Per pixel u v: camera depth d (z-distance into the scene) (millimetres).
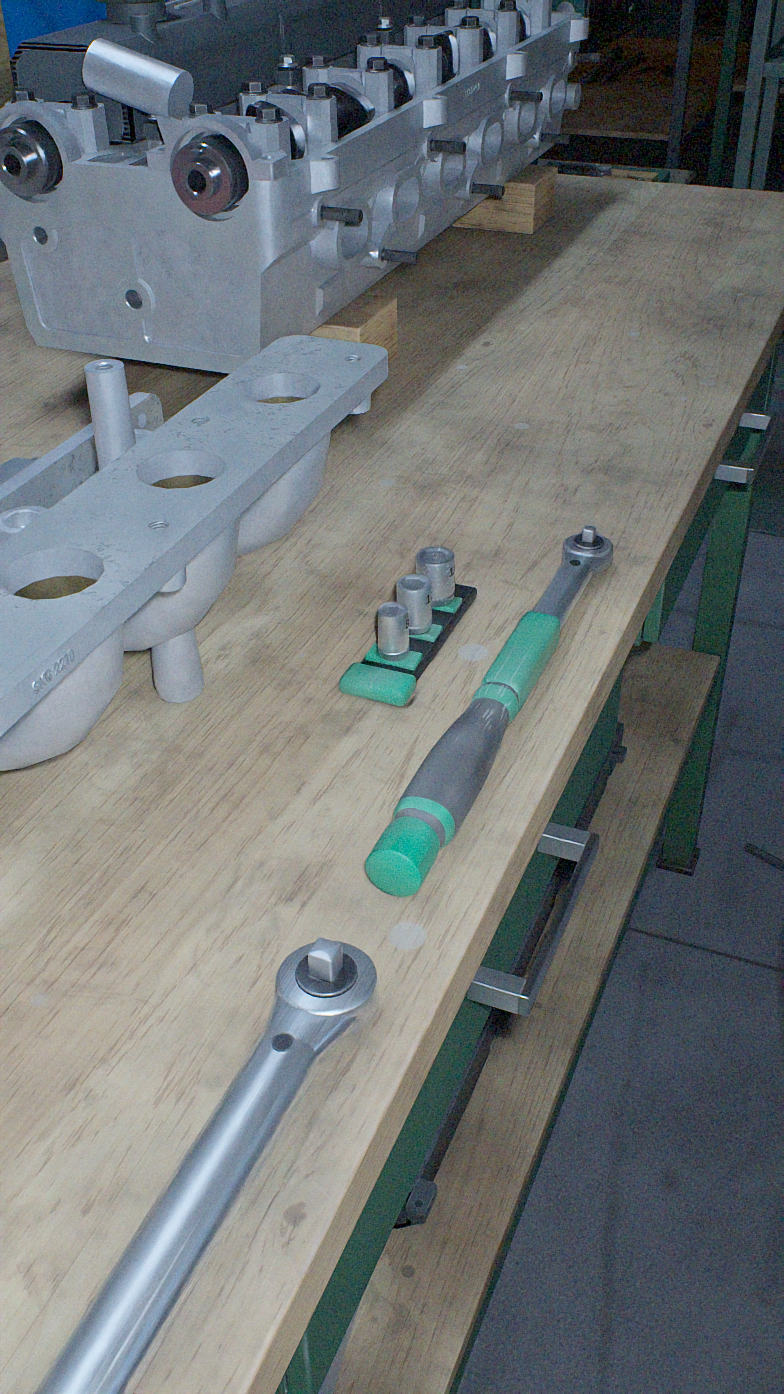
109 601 452
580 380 912
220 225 761
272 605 673
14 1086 428
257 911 492
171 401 896
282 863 513
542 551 714
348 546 723
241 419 577
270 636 649
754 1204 1356
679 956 1641
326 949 434
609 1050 1523
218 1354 354
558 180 1357
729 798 1890
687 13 3930
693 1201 1361
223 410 586
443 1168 990
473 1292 909
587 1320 1258
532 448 822
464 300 1055
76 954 476
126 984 463
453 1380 875
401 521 746
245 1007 454
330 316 895
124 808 543
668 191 1313
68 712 481
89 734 585
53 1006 456
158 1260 354
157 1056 437
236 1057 436
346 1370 866
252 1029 446
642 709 1467
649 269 1111
